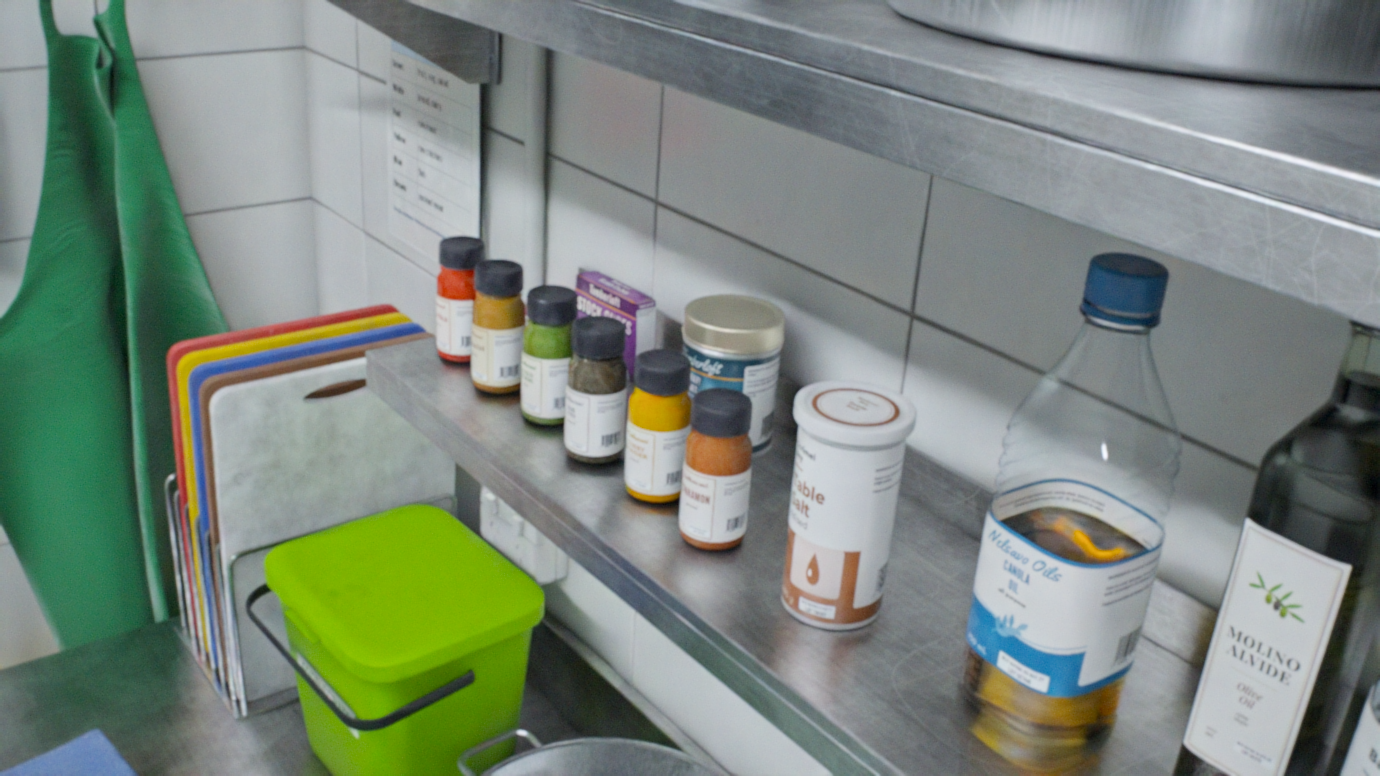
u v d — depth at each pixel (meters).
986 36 0.431
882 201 0.905
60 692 1.396
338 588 1.219
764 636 0.772
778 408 1.031
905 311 0.913
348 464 1.347
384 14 1.193
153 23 1.534
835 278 0.960
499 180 1.324
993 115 0.385
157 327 1.618
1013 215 0.817
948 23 0.443
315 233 1.756
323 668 1.219
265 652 1.384
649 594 0.828
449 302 1.079
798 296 0.996
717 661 0.782
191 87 1.590
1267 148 0.320
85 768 1.276
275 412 1.267
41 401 1.561
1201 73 0.401
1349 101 0.387
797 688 0.728
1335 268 0.311
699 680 1.222
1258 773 0.621
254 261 1.725
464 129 1.329
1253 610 0.604
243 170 1.670
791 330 1.011
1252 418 0.714
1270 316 0.693
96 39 1.468
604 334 0.911
